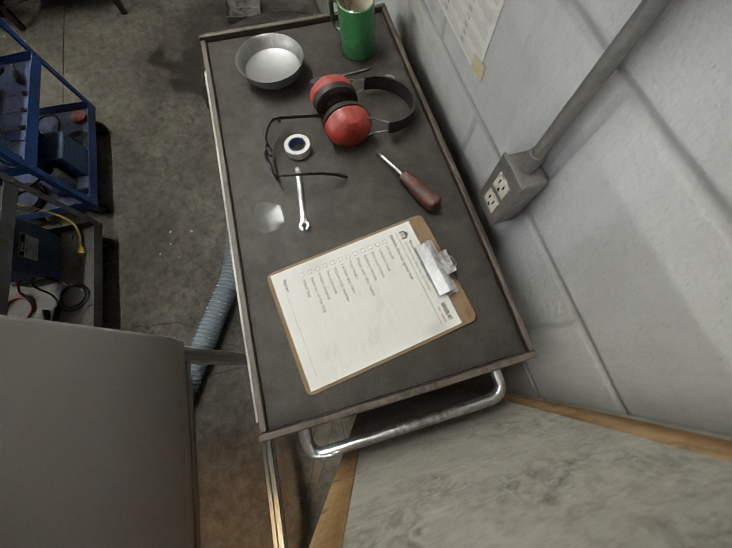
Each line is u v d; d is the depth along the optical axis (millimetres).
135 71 1992
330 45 688
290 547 1202
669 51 240
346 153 594
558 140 364
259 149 596
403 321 487
